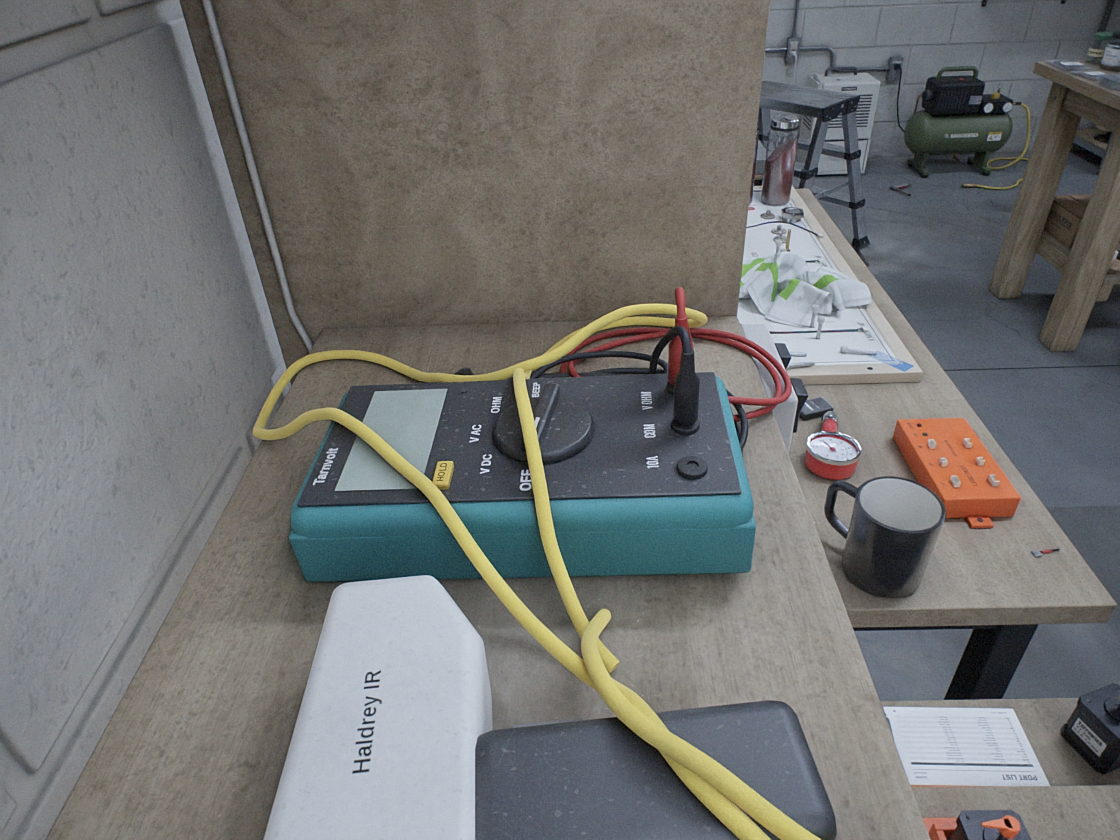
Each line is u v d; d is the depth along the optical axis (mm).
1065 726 633
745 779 174
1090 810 574
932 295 3096
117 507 305
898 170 4344
